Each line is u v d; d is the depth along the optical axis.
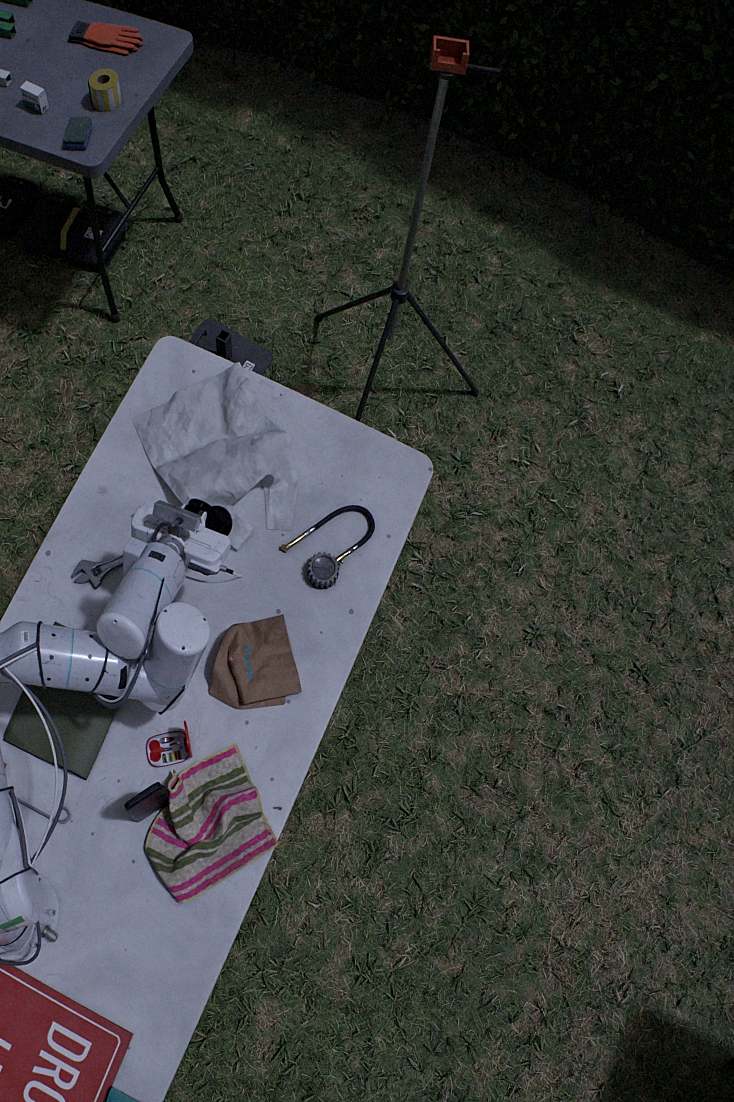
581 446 2.740
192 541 1.565
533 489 2.696
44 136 2.153
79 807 1.692
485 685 2.525
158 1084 1.558
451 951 2.333
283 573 1.820
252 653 1.769
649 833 2.415
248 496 1.865
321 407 1.924
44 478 2.698
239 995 2.290
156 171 2.706
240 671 1.728
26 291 2.878
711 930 2.338
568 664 2.546
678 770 2.463
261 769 1.713
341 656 1.773
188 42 2.253
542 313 2.878
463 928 2.349
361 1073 2.249
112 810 1.691
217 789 1.684
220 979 2.313
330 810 2.431
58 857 1.666
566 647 2.546
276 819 1.688
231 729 1.733
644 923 2.348
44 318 2.861
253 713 1.742
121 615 1.402
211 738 1.729
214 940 1.628
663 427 2.766
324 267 2.917
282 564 1.825
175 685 1.506
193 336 2.832
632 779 2.456
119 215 2.903
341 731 2.492
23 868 1.261
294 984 2.311
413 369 2.808
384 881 2.383
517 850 2.397
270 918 2.356
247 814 1.659
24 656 1.427
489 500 2.684
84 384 2.789
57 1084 1.551
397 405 2.771
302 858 2.399
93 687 1.488
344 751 2.477
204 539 1.568
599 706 2.513
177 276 2.905
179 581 1.513
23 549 2.635
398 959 2.328
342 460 1.889
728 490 2.708
